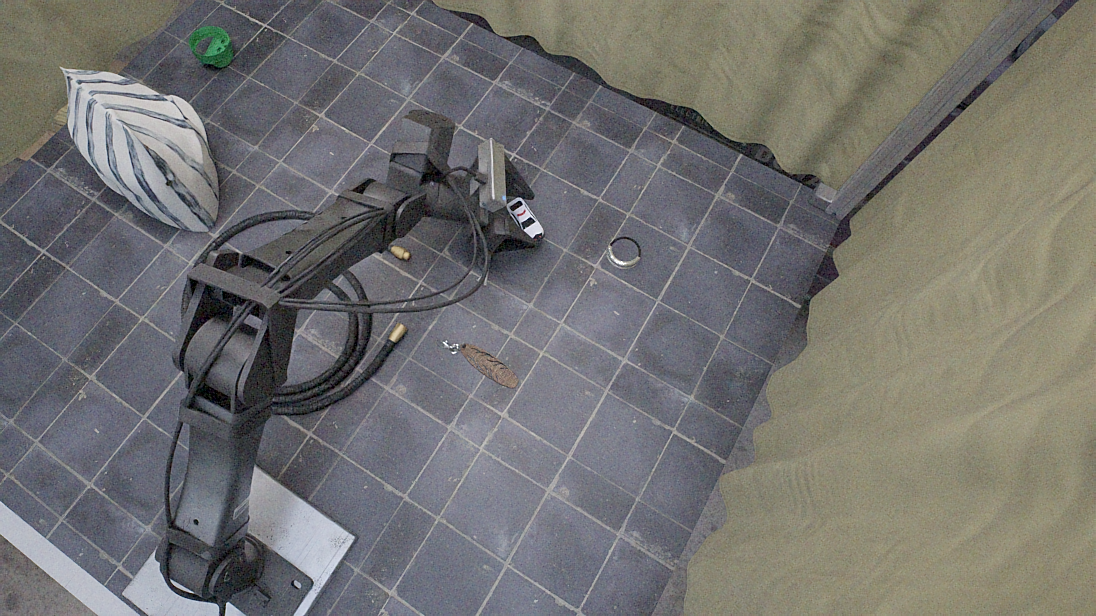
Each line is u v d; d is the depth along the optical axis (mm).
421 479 813
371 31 1086
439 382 861
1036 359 357
